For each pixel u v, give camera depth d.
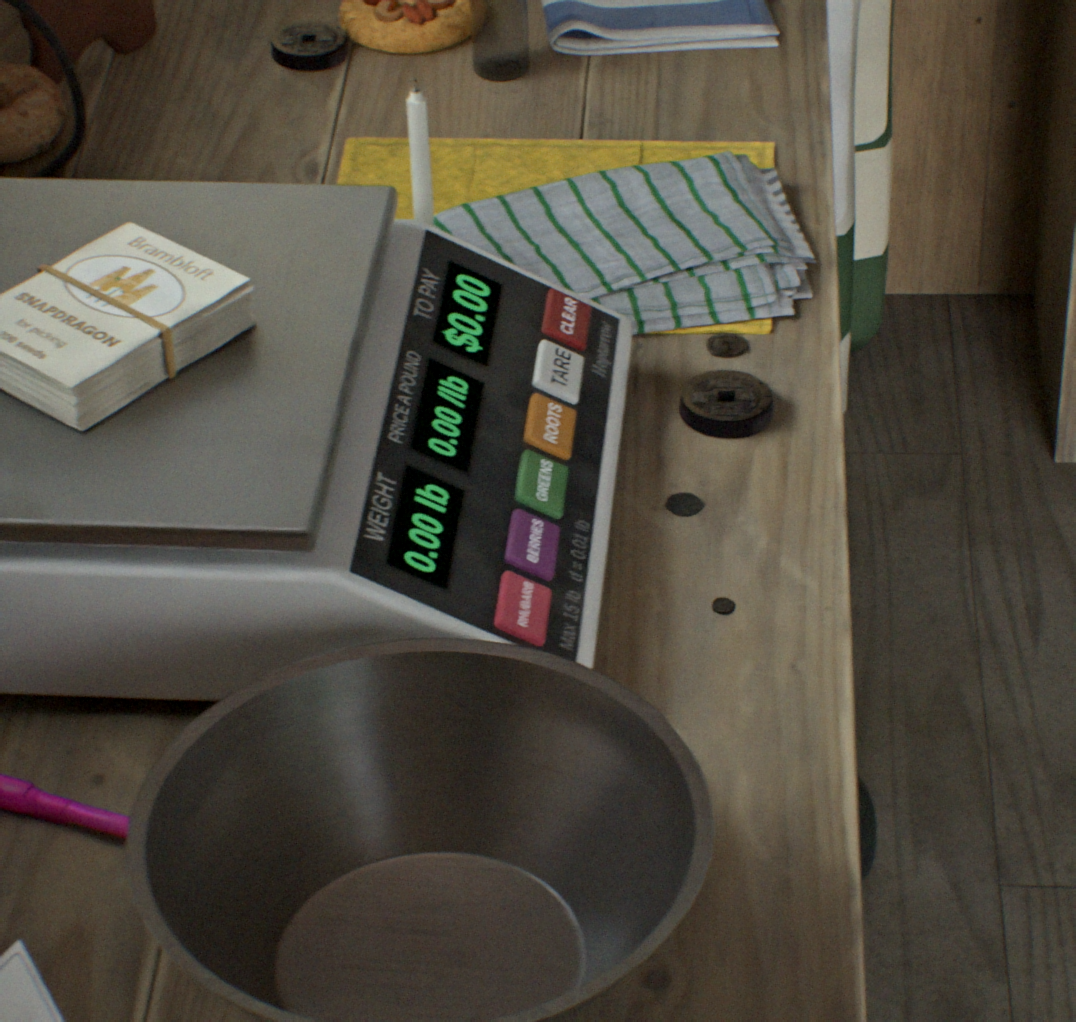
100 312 1.453
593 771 1.322
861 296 3.175
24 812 1.378
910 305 3.301
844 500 1.549
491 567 1.424
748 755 1.400
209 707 1.438
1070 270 2.937
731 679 1.442
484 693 1.344
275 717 1.329
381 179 1.802
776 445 1.587
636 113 1.858
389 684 1.345
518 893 1.330
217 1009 1.285
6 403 1.444
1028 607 2.893
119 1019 1.282
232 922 1.288
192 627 1.393
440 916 1.320
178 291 1.466
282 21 1.963
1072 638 2.856
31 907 1.336
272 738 1.329
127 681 1.417
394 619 1.380
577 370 1.564
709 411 1.595
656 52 1.916
